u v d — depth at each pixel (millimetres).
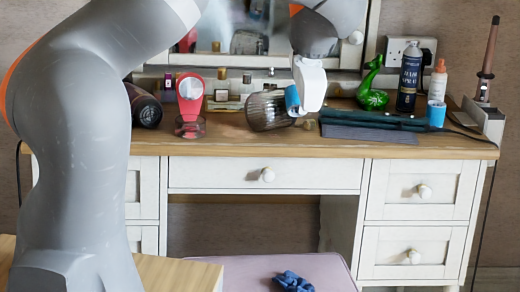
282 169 1924
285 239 2537
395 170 1959
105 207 1203
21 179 2354
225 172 1910
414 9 2276
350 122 2017
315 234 2542
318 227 2532
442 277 2104
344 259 2132
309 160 1922
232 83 2176
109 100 1134
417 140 1969
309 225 2526
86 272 1225
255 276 1914
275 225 2512
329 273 1936
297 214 2505
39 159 1151
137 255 1502
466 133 2042
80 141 1116
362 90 2128
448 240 2068
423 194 1955
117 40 1209
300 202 2454
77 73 1126
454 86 2387
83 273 1221
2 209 2387
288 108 1782
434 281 2106
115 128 1141
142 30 1191
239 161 1903
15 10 2154
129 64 1251
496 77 2390
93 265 1232
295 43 1663
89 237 1214
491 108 2095
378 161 1944
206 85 2170
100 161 1143
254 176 1923
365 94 2129
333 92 2219
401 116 2010
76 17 1203
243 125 1996
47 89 1113
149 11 1175
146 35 1199
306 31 1623
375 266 2067
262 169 1916
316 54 1667
